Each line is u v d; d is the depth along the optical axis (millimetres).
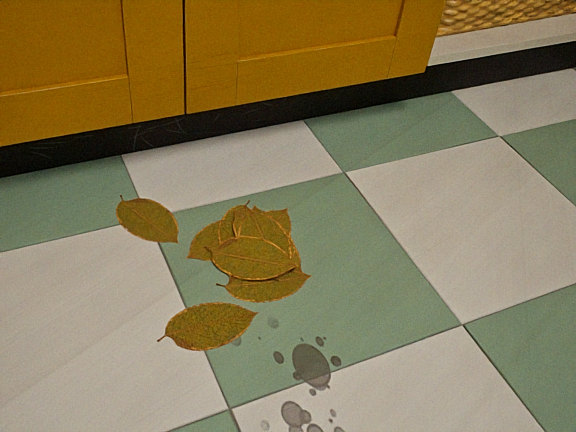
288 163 954
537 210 932
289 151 975
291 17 818
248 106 969
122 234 815
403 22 895
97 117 786
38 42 698
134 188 884
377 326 750
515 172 993
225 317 734
